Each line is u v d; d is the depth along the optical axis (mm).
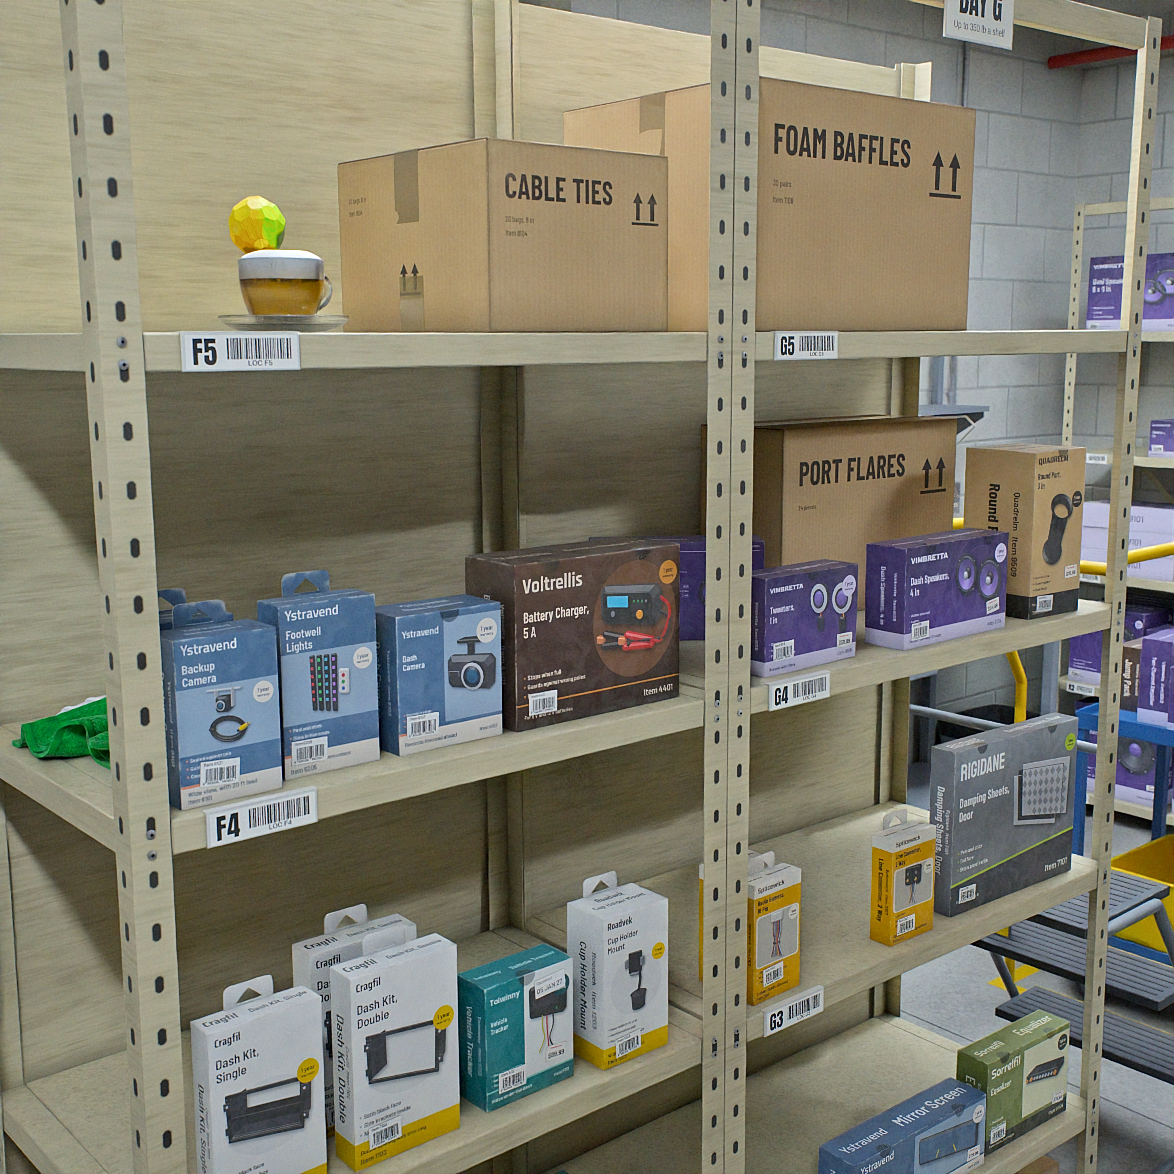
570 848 2288
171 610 1485
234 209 1588
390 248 1666
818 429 2217
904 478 2362
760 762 2553
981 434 5647
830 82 2451
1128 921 2835
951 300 2024
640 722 1707
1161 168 5567
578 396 2184
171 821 1339
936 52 5183
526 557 1650
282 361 1348
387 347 1422
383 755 1542
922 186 1953
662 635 1753
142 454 1275
